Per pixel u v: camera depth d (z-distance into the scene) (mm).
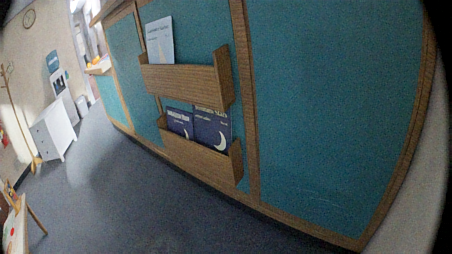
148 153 1603
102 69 1189
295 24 400
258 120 636
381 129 346
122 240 1002
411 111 248
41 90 2056
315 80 439
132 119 1423
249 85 586
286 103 534
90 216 1164
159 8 657
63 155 1983
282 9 401
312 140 529
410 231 198
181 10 600
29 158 1961
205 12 548
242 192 914
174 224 1057
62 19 2060
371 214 460
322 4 326
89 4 3982
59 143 1804
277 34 447
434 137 158
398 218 296
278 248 833
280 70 495
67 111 2434
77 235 1029
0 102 1169
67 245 951
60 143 1825
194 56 677
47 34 1869
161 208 1157
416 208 199
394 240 276
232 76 609
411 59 201
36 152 2115
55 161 1928
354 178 470
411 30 170
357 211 504
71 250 922
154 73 760
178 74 662
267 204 833
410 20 161
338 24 324
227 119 711
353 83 364
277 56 480
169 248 944
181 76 657
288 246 825
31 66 1730
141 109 1209
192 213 1096
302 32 399
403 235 230
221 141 770
